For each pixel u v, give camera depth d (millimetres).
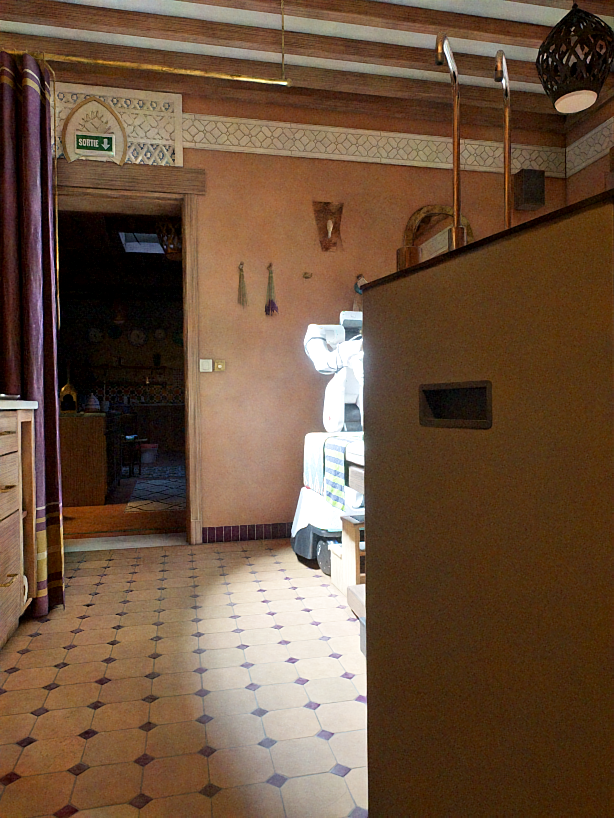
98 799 1263
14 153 2321
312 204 3734
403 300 625
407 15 2987
